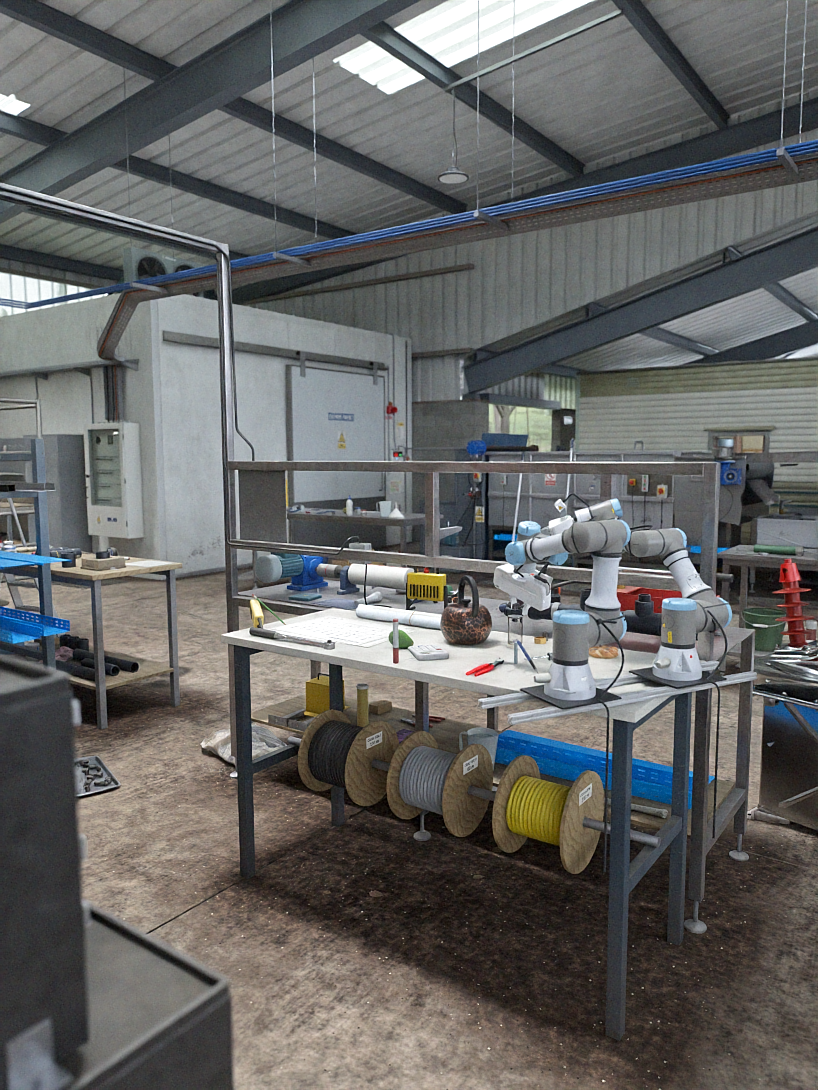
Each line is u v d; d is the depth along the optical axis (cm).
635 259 1170.8
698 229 1120.1
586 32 849.8
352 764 275.6
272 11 735.7
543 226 613.8
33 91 873.1
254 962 243.0
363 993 228.8
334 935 256.5
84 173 937.3
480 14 806.7
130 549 1017.2
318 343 1190.0
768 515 927.8
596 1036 211.6
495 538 1029.5
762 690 329.4
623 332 1177.9
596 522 199.8
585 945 250.9
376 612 303.8
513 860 303.5
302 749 287.0
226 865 300.5
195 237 343.2
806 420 1151.6
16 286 1364.3
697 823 254.7
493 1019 218.1
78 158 938.9
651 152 1122.3
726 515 879.5
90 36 771.7
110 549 506.4
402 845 315.4
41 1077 70.7
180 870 297.0
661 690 207.2
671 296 1133.3
